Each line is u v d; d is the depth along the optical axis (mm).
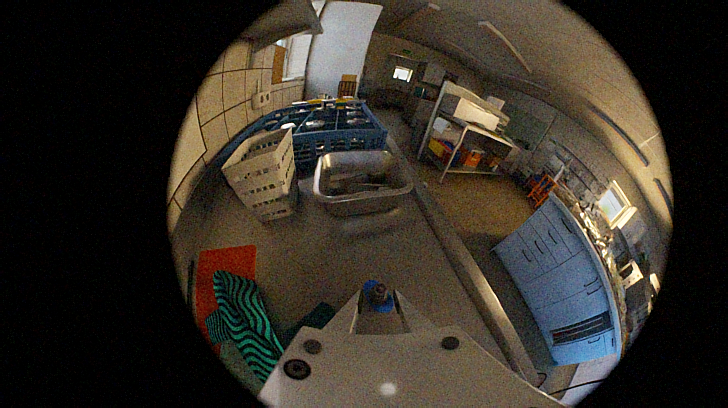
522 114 3008
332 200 175
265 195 134
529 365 92
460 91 1503
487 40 1020
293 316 100
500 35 706
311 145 245
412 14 700
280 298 106
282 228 173
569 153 2158
